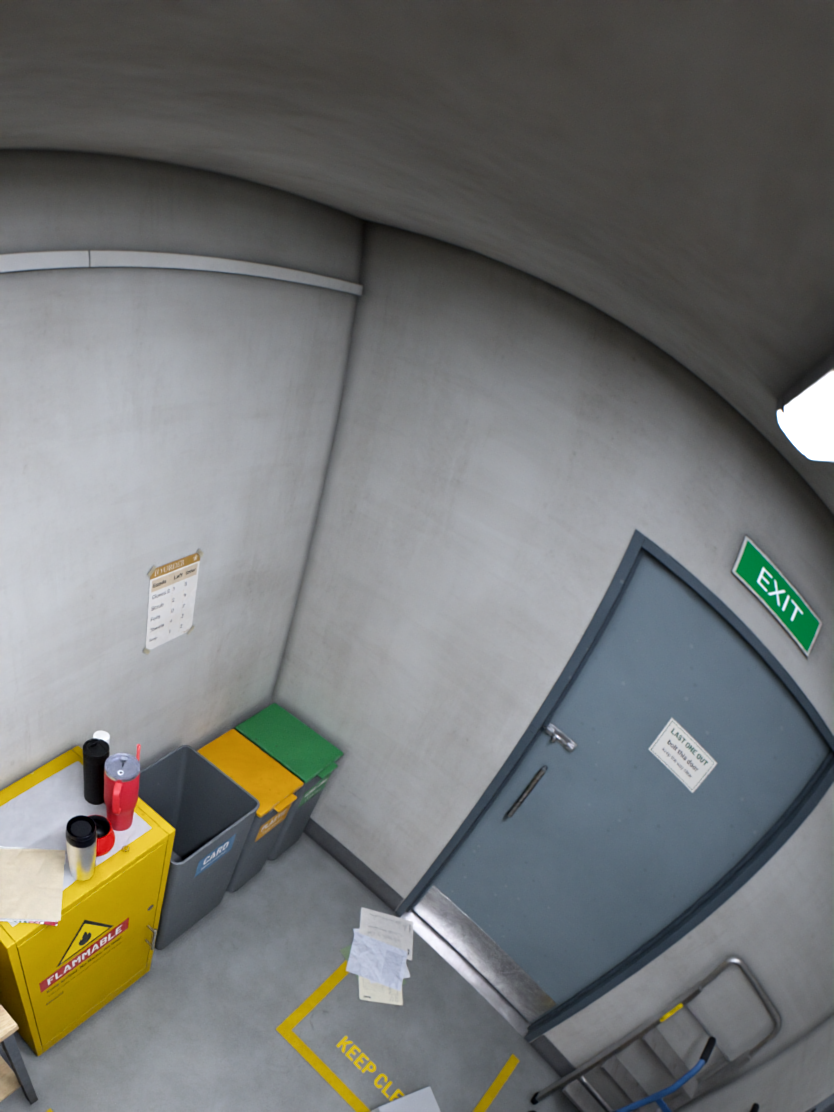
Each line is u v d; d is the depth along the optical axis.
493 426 1.122
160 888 2.007
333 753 2.424
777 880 1.029
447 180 0.195
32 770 1.894
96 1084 2.386
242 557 1.771
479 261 0.684
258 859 2.689
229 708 2.437
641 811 1.490
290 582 2.045
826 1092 0.731
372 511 1.654
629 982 1.753
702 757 1.192
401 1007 2.499
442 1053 2.382
